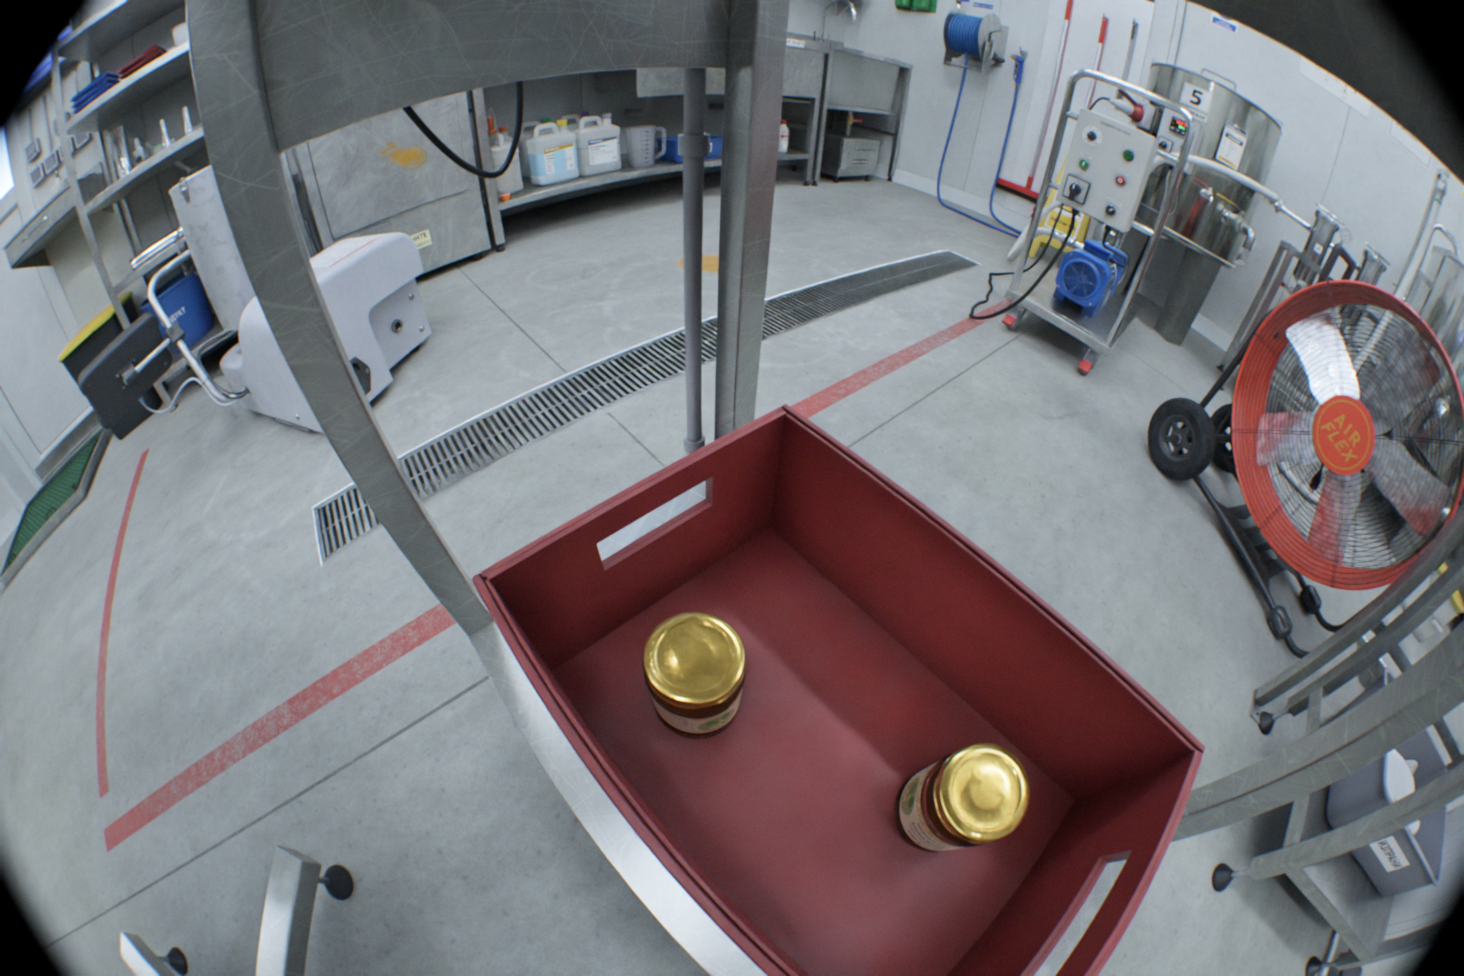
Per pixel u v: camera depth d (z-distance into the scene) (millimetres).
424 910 388
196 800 370
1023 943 190
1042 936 182
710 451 342
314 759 483
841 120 2841
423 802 482
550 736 344
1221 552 812
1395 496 384
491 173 266
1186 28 906
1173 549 814
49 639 385
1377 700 99
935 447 969
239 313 795
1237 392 765
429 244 1403
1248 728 531
